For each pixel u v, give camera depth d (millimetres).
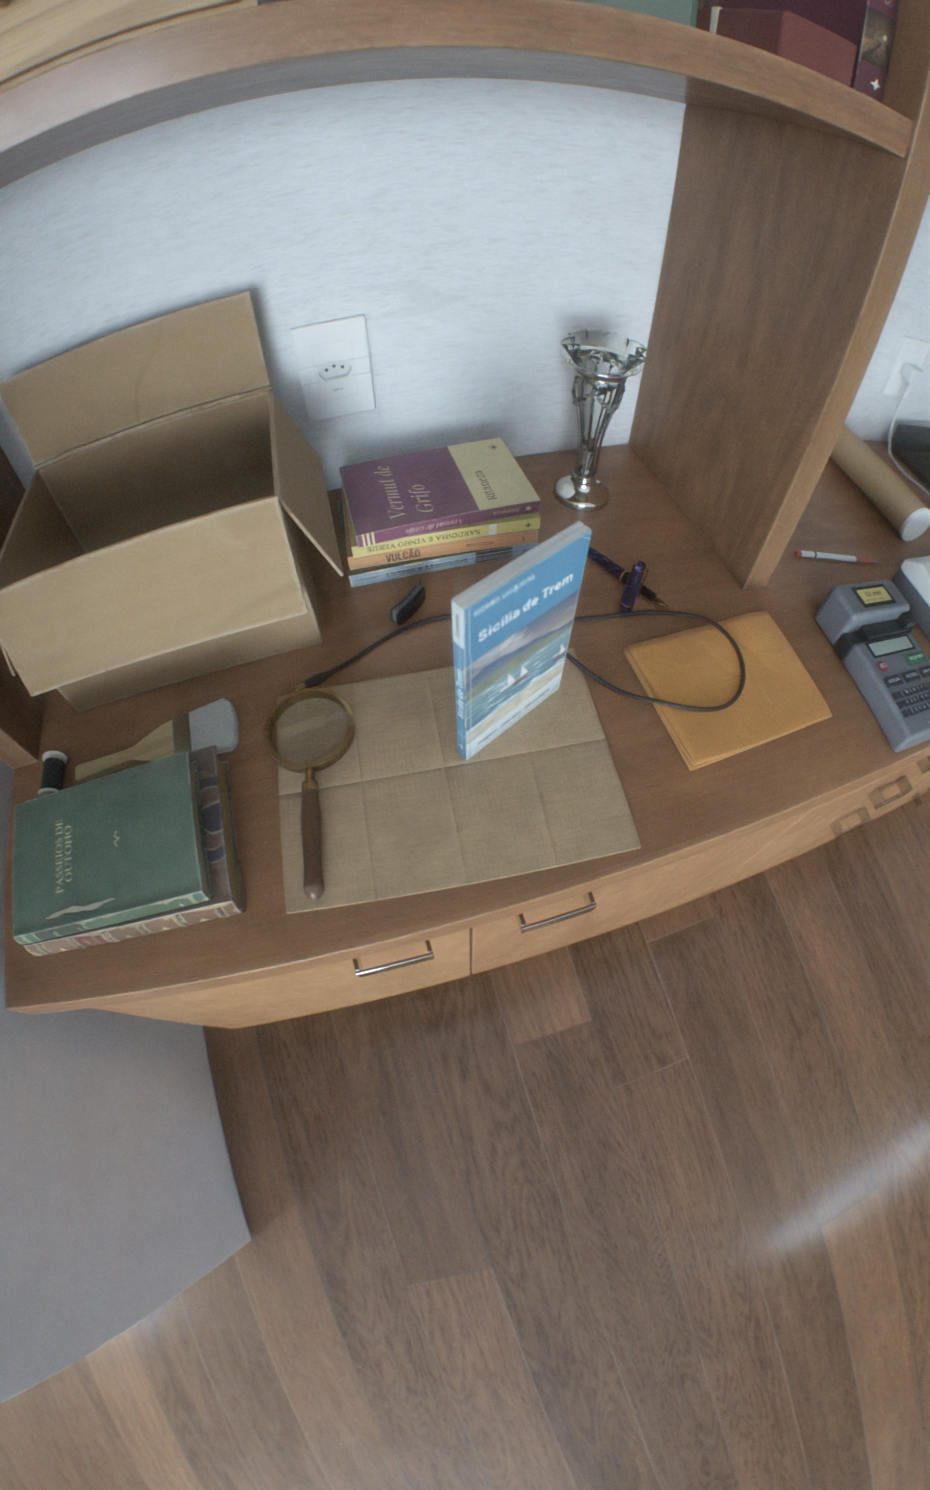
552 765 497
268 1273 761
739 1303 699
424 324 545
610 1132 920
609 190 434
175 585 431
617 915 842
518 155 389
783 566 636
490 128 359
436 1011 1050
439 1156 905
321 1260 785
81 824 413
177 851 405
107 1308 370
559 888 447
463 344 579
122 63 105
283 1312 716
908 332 626
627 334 606
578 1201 852
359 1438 553
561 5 126
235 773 500
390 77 271
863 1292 654
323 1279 763
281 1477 464
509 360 611
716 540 632
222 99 230
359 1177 880
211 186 344
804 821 700
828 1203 789
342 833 467
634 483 710
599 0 156
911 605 595
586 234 481
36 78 90
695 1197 837
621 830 466
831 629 563
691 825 472
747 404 495
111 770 496
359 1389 627
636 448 743
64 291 371
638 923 1131
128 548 399
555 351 612
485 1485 482
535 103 338
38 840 405
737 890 1158
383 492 588
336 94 299
